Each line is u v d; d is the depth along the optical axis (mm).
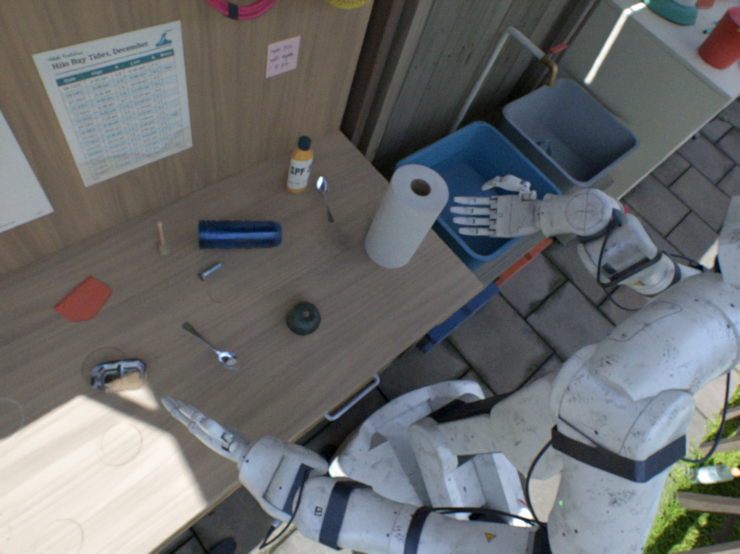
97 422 827
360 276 1105
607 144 1942
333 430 1770
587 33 1934
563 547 507
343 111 1256
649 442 421
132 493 791
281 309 1015
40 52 639
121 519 770
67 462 788
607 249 755
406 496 1360
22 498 751
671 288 521
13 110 675
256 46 883
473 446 1095
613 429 443
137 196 982
